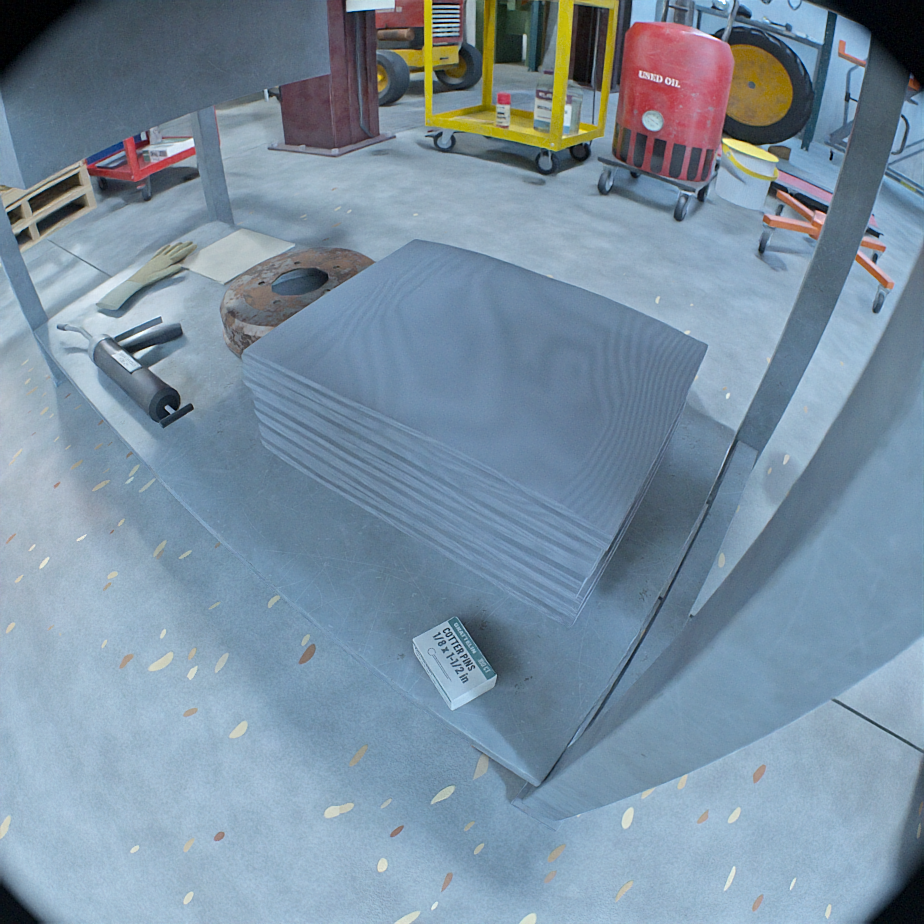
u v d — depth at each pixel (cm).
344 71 182.1
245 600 72.7
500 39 453.2
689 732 20.0
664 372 55.9
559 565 48.8
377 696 64.6
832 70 317.9
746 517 82.8
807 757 55.9
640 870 49.0
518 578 52.8
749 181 175.1
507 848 52.0
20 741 53.6
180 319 89.6
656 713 20.6
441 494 52.4
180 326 84.7
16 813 46.0
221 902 44.9
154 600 71.6
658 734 21.8
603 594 55.6
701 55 117.0
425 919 46.0
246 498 63.2
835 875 43.3
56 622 67.4
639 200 174.0
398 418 49.6
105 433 94.2
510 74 405.7
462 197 166.1
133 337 86.7
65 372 82.1
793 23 307.1
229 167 206.6
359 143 212.9
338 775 57.6
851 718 58.5
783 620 12.7
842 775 53.0
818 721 59.1
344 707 63.4
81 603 70.1
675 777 24.0
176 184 198.3
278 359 55.9
